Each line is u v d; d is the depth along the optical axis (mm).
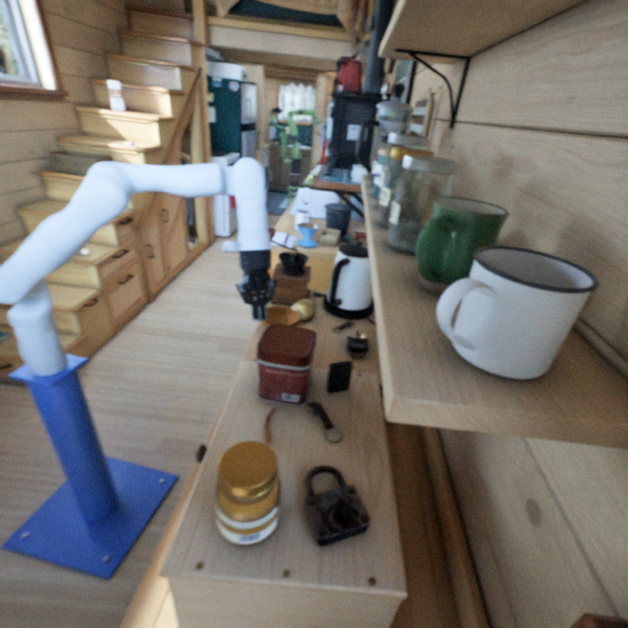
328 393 628
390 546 414
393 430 825
